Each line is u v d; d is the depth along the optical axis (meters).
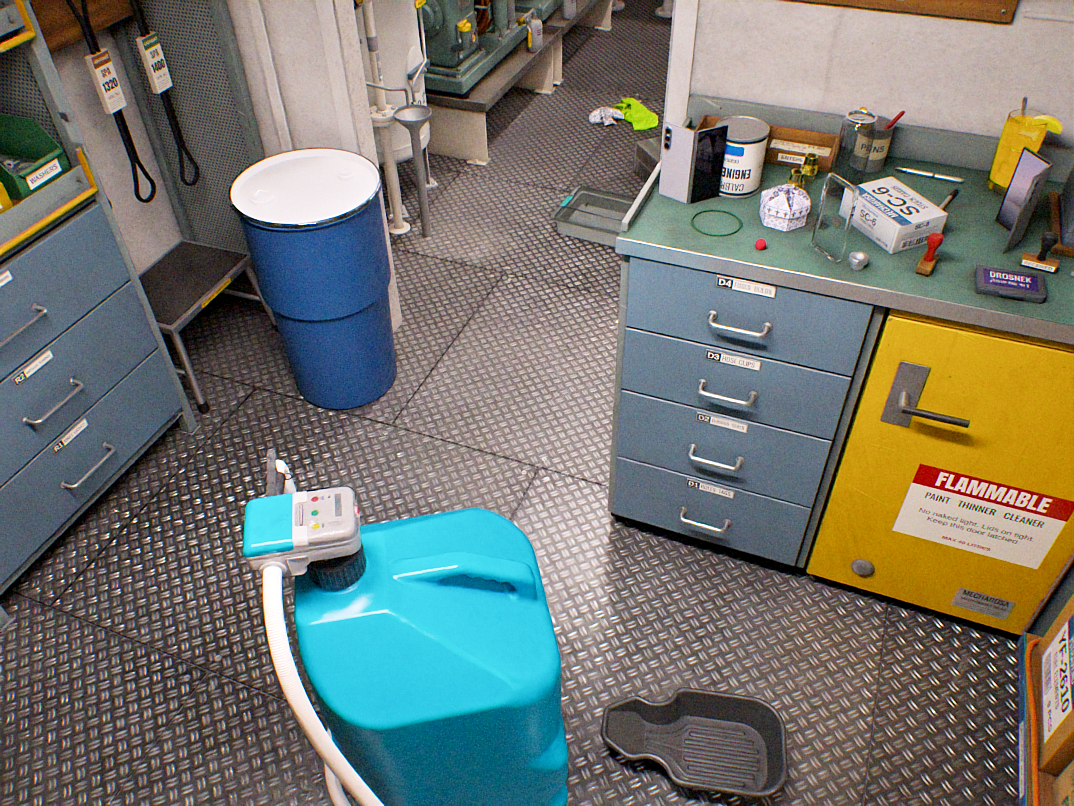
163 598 2.209
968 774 1.845
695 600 2.176
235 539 2.344
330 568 1.359
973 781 1.834
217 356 2.915
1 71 1.954
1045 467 1.702
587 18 5.047
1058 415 1.619
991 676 2.010
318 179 2.368
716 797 1.819
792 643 2.082
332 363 2.556
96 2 2.283
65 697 2.012
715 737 1.909
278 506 1.339
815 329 1.683
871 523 1.972
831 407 1.789
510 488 2.460
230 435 2.637
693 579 2.222
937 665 2.033
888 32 1.799
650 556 2.277
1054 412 1.618
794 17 1.848
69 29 2.229
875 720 1.937
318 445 2.599
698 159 1.734
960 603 2.028
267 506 1.340
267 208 2.264
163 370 2.433
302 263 2.284
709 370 1.847
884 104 1.892
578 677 2.026
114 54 2.549
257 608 2.182
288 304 2.392
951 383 1.661
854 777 1.845
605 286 3.170
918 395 1.702
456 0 3.518
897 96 1.872
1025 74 1.754
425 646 1.400
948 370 1.645
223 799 1.834
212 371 2.858
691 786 1.765
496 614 1.503
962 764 1.861
